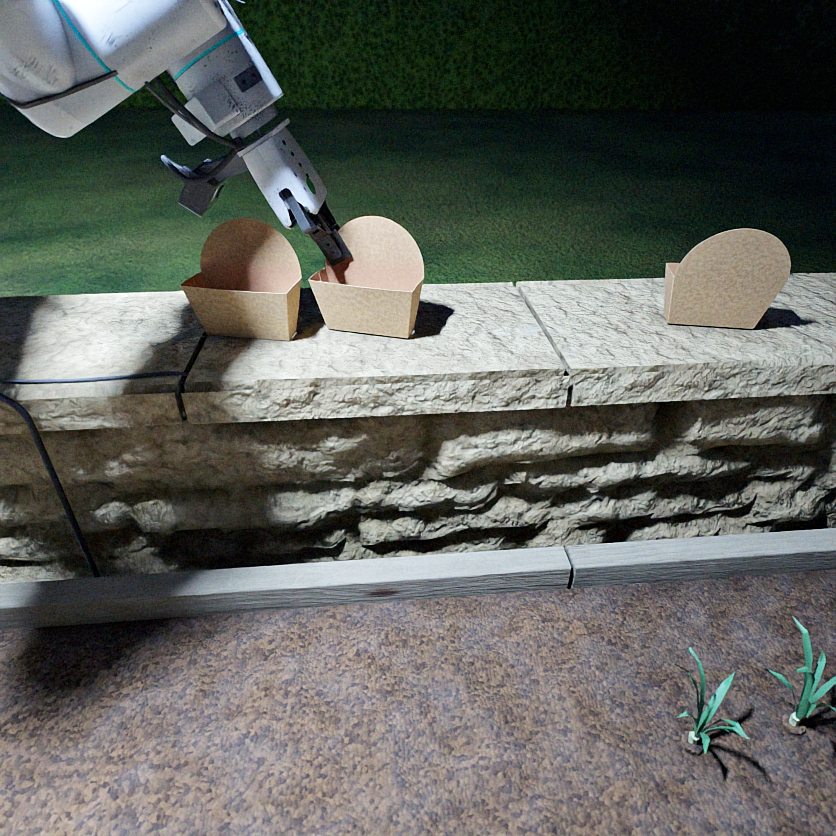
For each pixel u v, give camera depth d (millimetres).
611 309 878
